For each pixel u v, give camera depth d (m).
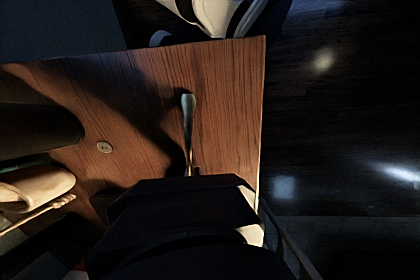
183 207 0.071
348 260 1.385
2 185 0.138
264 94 0.804
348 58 0.700
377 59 0.694
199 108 0.148
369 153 0.936
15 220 0.275
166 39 0.546
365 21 0.632
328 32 0.658
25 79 0.145
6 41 0.294
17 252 0.181
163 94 0.143
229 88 0.136
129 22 0.687
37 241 0.199
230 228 0.057
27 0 0.331
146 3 0.650
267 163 1.024
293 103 0.817
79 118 0.162
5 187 0.138
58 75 0.141
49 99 0.153
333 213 1.227
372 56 0.690
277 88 0.784
